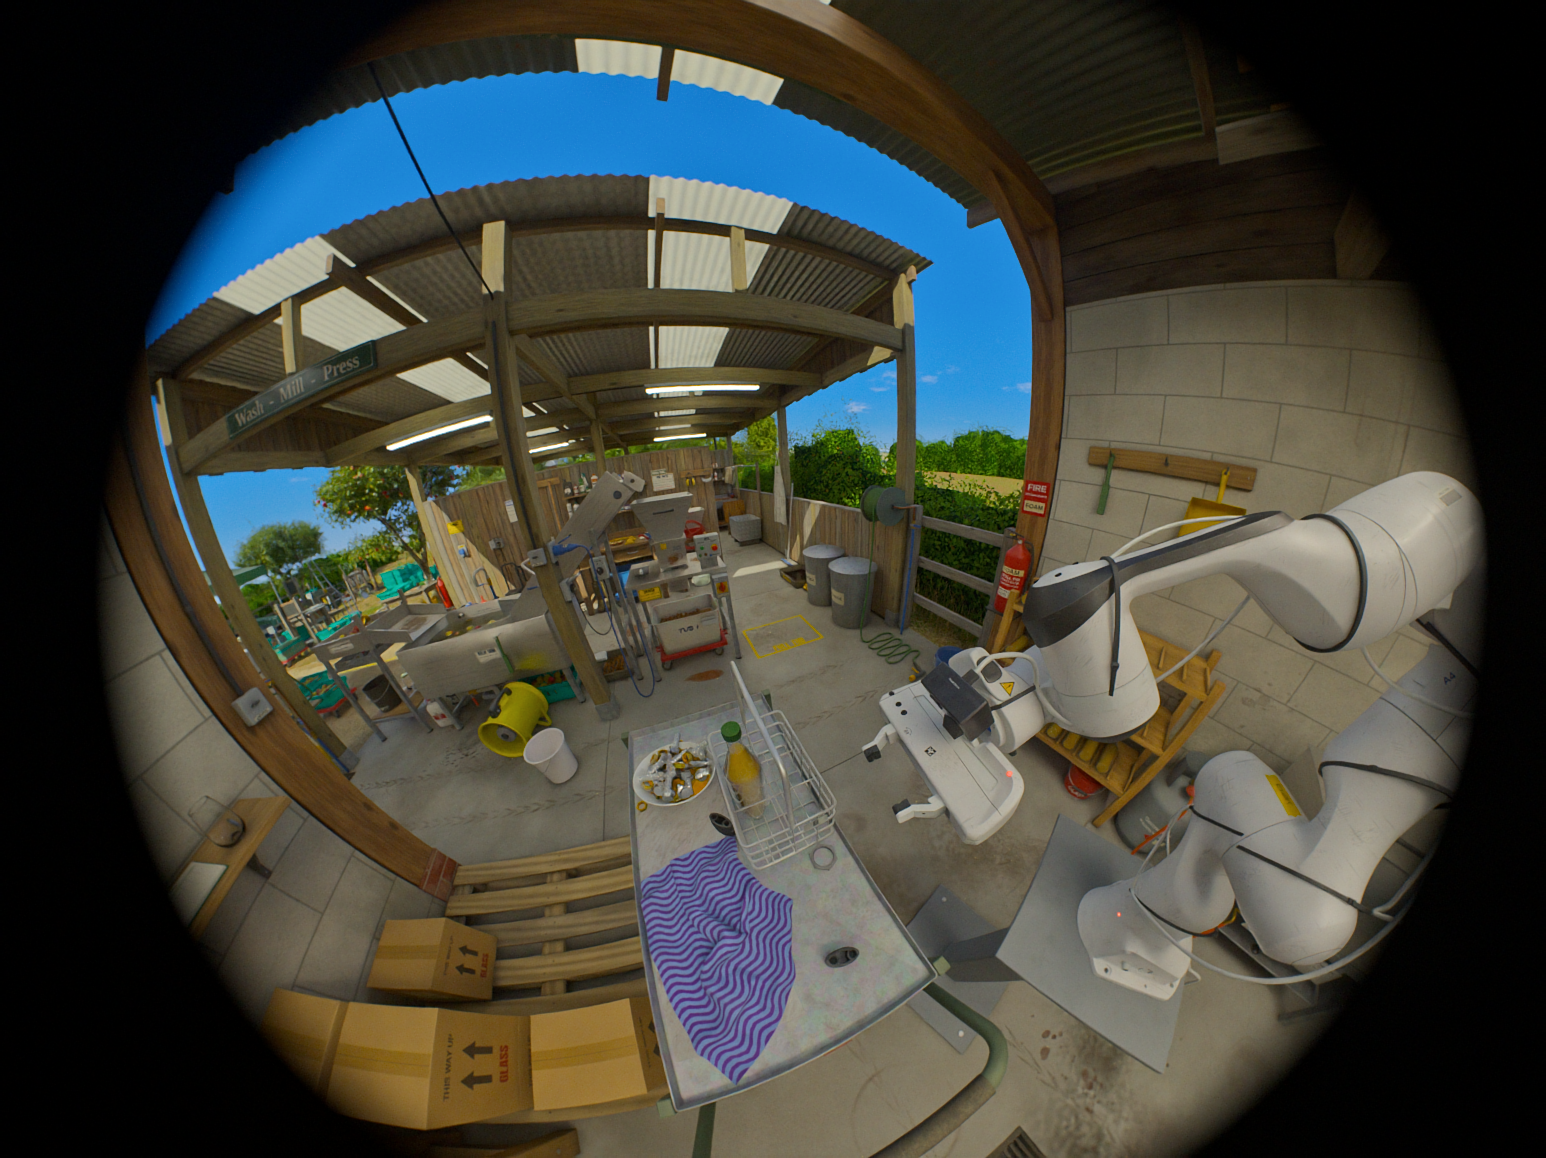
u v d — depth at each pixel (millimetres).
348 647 949
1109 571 173
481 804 1060
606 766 1477
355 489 1769
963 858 934
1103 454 926
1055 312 867
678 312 1193
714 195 902
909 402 1994
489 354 847
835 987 245
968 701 217
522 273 1020
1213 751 563
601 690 1748
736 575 4442
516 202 557
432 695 1323
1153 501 784
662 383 2295
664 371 2264
